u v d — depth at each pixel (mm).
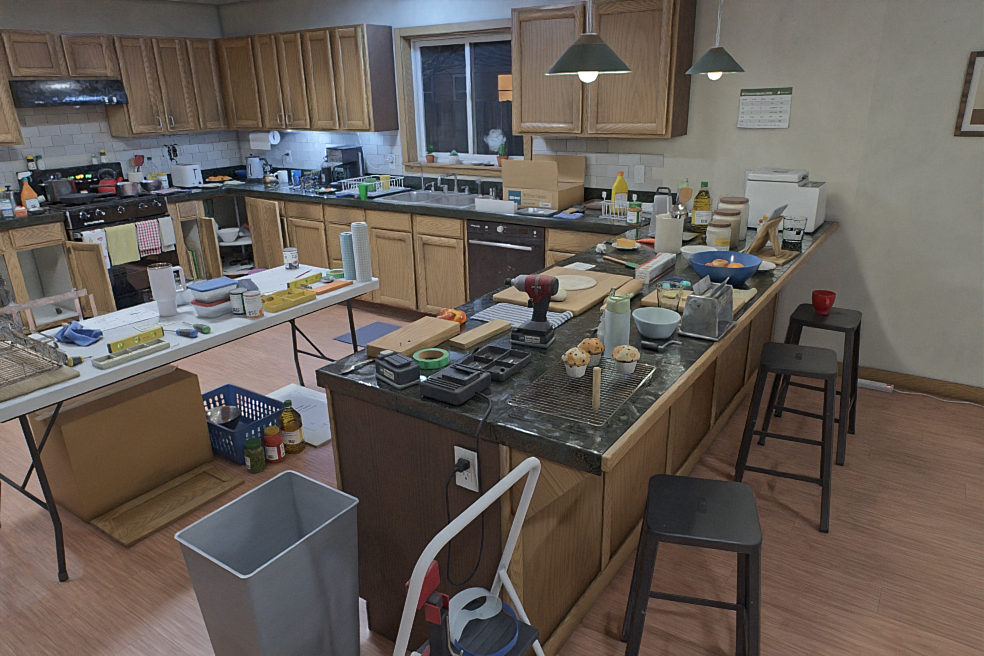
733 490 1780
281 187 5707
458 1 4702
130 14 5508
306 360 4441
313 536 1777
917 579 2367
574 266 2975
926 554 2489
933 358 3698
